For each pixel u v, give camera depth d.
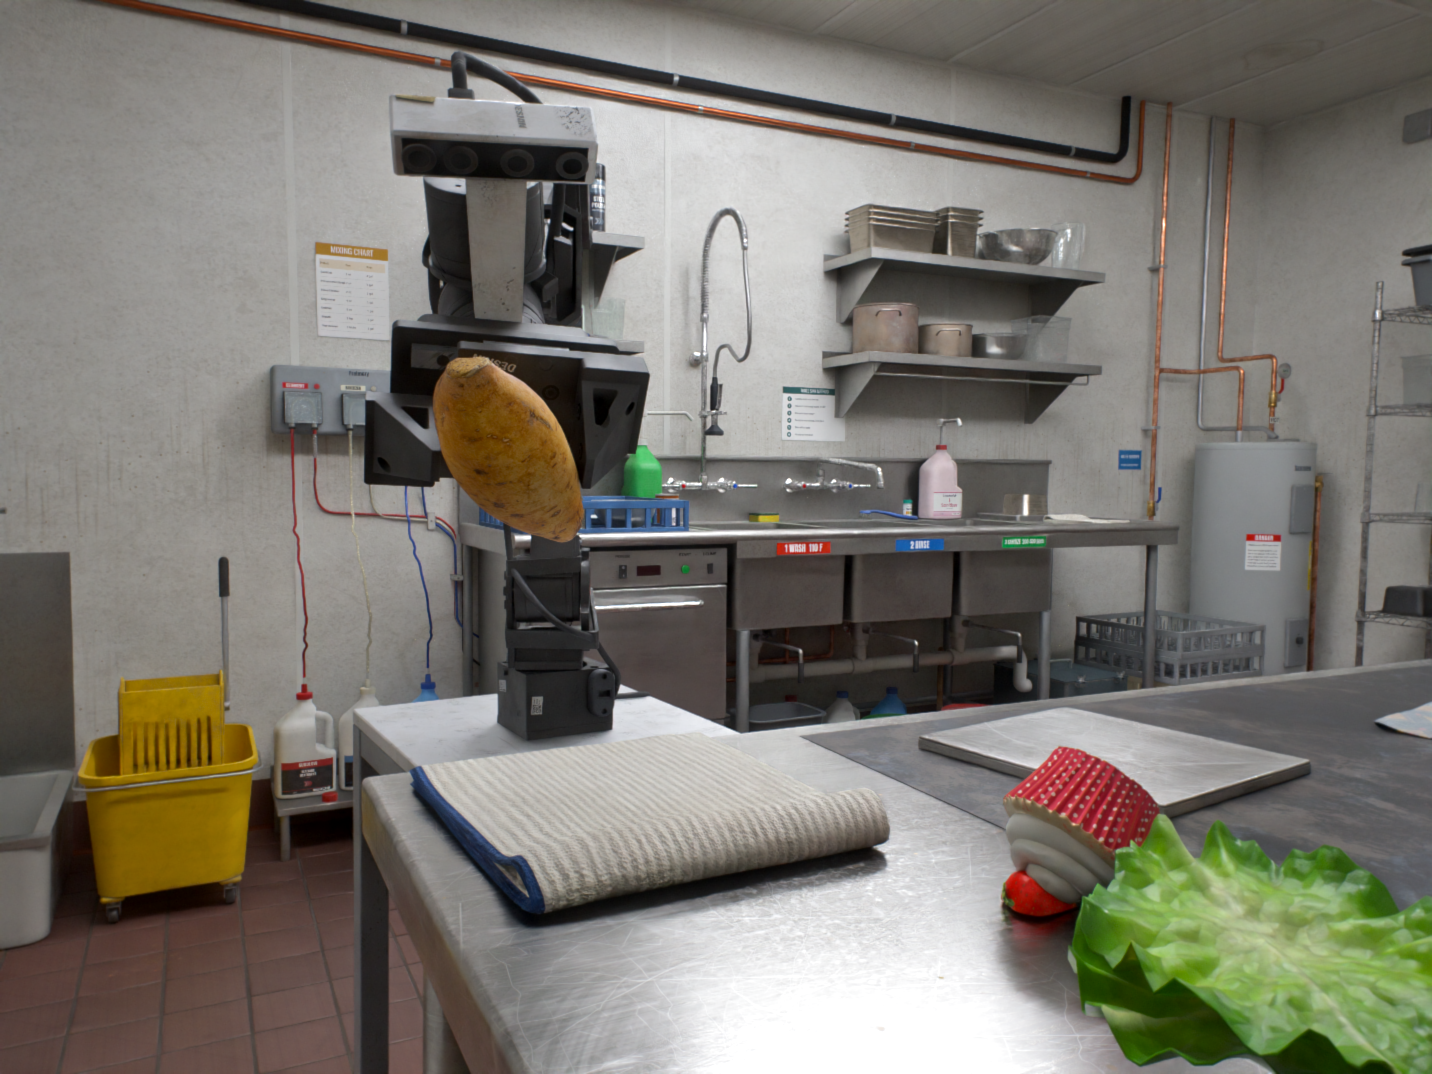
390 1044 2.067
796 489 3.917
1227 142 4.897
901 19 3.798
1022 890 0.501
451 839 0.595
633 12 3.625
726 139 3.805
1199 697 0.989
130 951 2.460
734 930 0.480
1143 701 0.968
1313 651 4.671
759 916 0.496
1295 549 4.482
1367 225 4.583
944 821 0.632
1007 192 4.371
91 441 3.014
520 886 0.516
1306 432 4.836
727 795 0.627
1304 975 0.314
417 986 2.289
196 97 3.075
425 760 0.993
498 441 0.432
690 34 3.720
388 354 3.345
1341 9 3.747
